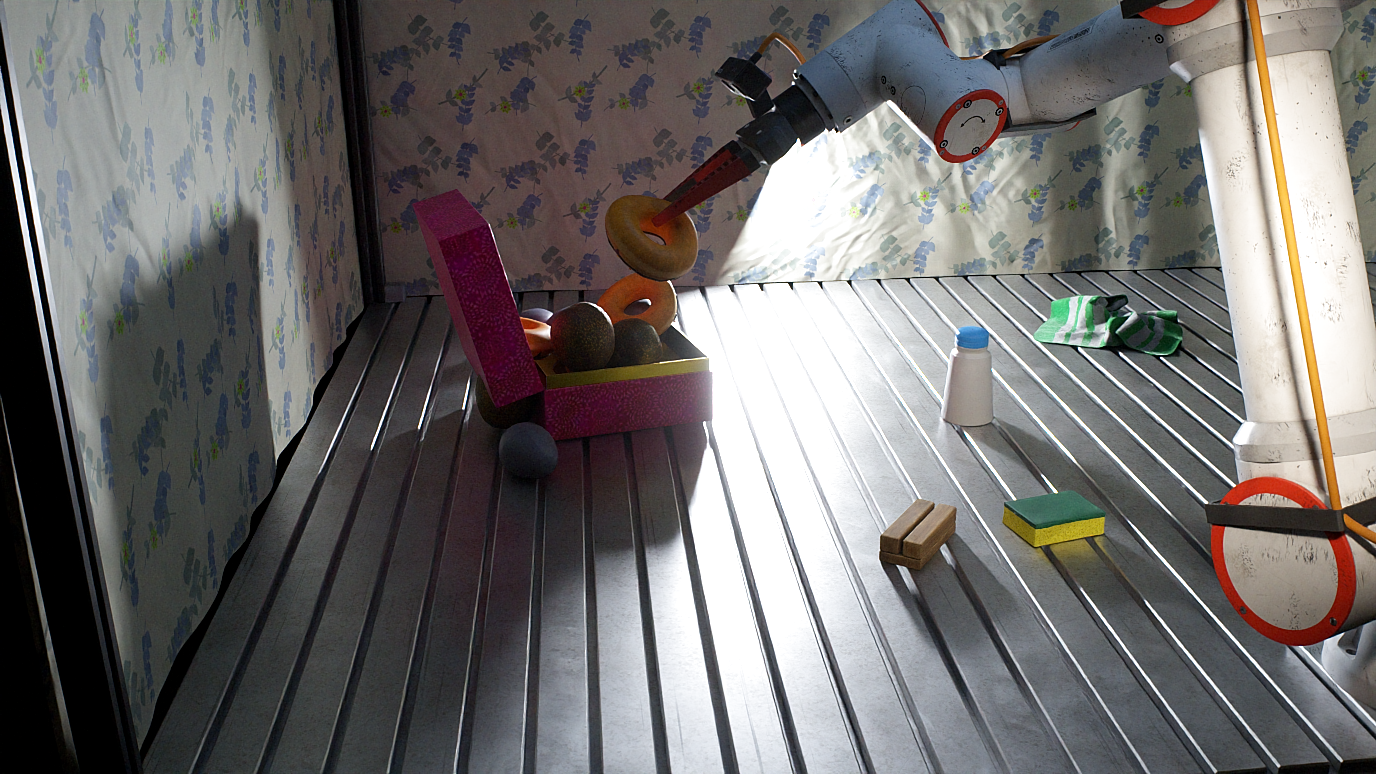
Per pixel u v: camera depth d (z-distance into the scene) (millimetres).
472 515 1335
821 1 1988
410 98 1989
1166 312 1863
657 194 2070
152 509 1042
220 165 1258
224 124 1293
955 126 1226
